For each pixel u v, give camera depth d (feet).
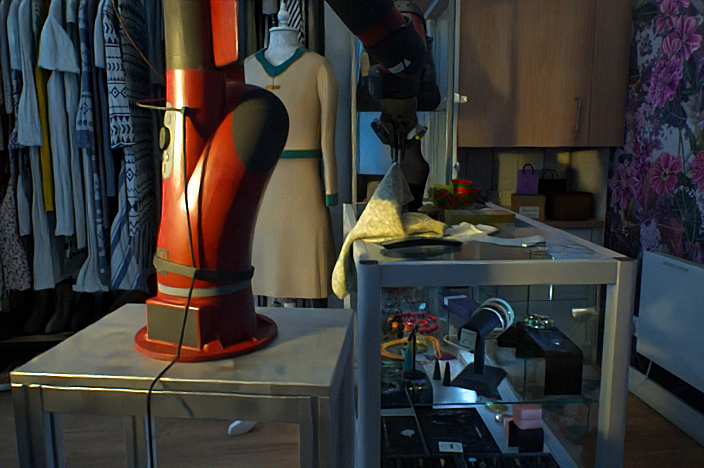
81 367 2.478
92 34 7.318
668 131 7.432
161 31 7.325
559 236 4.279
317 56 6.647
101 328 2.989
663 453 6.700
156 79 7.479
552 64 8.177
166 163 2.628
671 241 7.416
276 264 6.819
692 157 6.995
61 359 2.569
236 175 2.559
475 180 9.944
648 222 7.889
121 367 2.475
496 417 5.063
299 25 7.468
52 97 7.387
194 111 2.559
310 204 6.791
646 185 7.918
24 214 7.583
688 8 7.013
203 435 7.172
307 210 6.778
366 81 7.282
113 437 7.138
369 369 3.449
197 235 2.561
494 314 3.945
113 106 7.380
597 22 8.145
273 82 6.560
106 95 7.446
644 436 7.083
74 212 7.742
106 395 2.404
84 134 7.397
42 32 7.203
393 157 4.270
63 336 8.753
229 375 2.384
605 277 3.418
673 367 6.973
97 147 7.534
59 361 2.546
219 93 2.621
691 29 6.968
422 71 4.053
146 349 2.598
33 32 7.391
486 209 5.616
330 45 7.842
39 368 2.470
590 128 8.368
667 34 7.413
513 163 9.959
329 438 2.319
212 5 2.521
